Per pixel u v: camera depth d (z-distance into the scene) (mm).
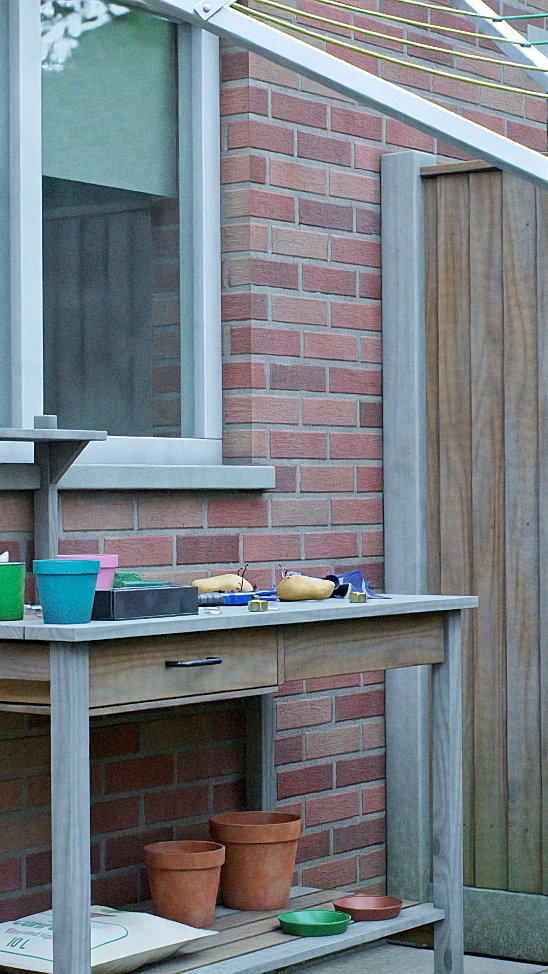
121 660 3456
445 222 4949
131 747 4284
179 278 4735
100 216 5274
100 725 4210
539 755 4808
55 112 4402
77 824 3353
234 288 4642
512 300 4842
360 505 4942
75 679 3353
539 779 4808
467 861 4920
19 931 3658
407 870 4972
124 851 4264
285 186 4721
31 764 4051
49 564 3392
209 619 3579
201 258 4620
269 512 4661
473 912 4897
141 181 4620
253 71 4631
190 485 4388
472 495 4903
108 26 4538
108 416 5258
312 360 4796
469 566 4918
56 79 4406
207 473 4433
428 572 4982
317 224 4817
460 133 1666
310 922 4106
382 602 4050
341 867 4867
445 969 4242
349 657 3977
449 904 4236
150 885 4102
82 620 3415
